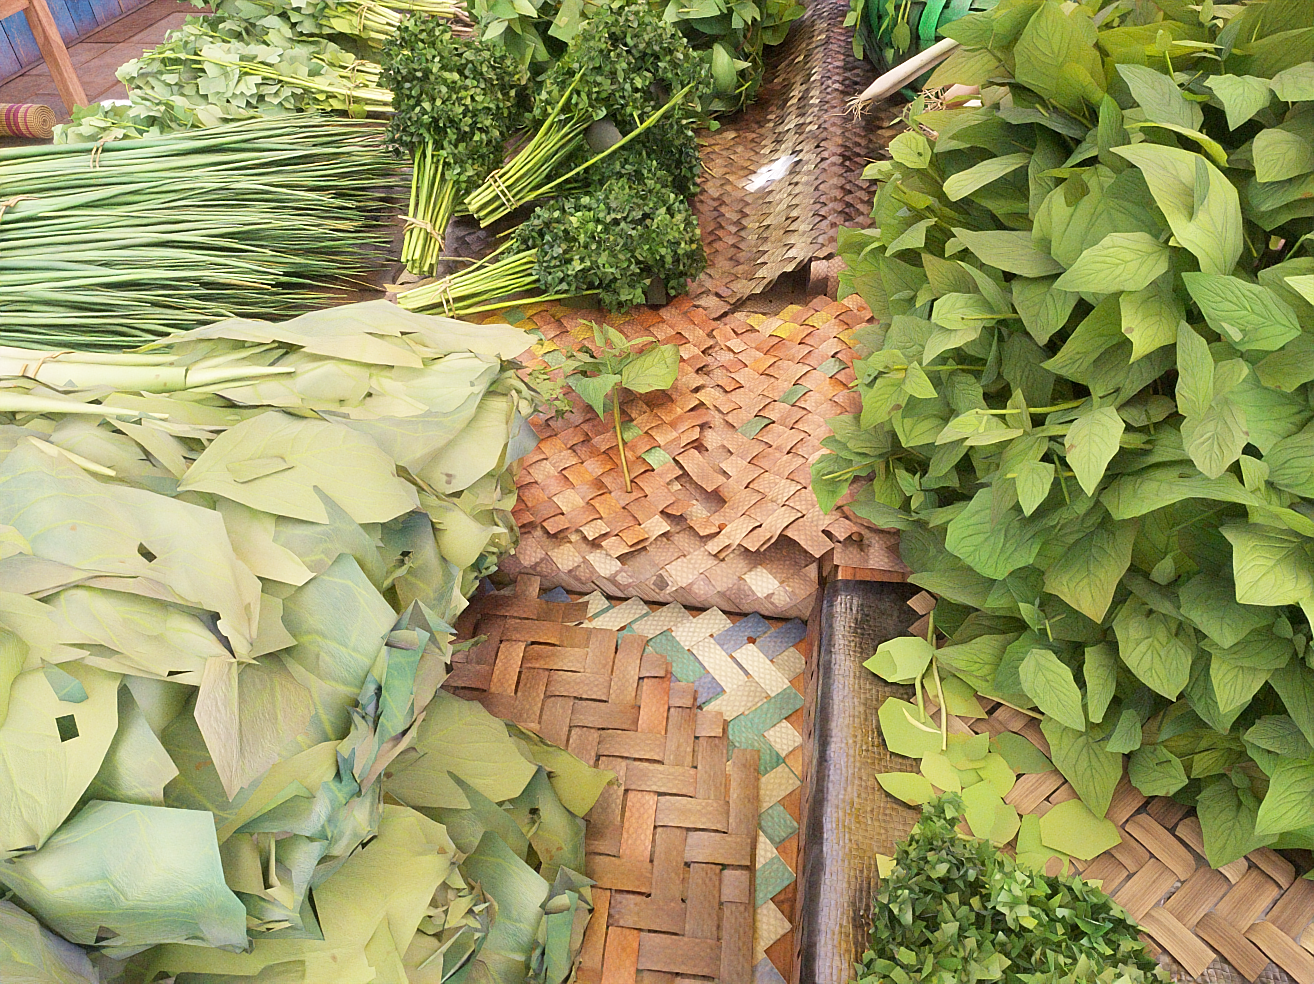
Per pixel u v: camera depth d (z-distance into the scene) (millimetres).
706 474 450
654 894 328
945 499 363
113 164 601
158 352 475
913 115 389
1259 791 281
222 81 799
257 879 224
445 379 371
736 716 384
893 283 355
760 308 570
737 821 346
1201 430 227
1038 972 215
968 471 357
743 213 653
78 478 265
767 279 560
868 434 360
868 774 319
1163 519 260
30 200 553
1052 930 224
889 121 674
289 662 261
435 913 254
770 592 409
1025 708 327
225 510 278
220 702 232
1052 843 297
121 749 216
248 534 272
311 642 257
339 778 242
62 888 200
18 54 3041
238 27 849
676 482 457
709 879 330
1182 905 282
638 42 514
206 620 242
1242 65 269
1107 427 240
